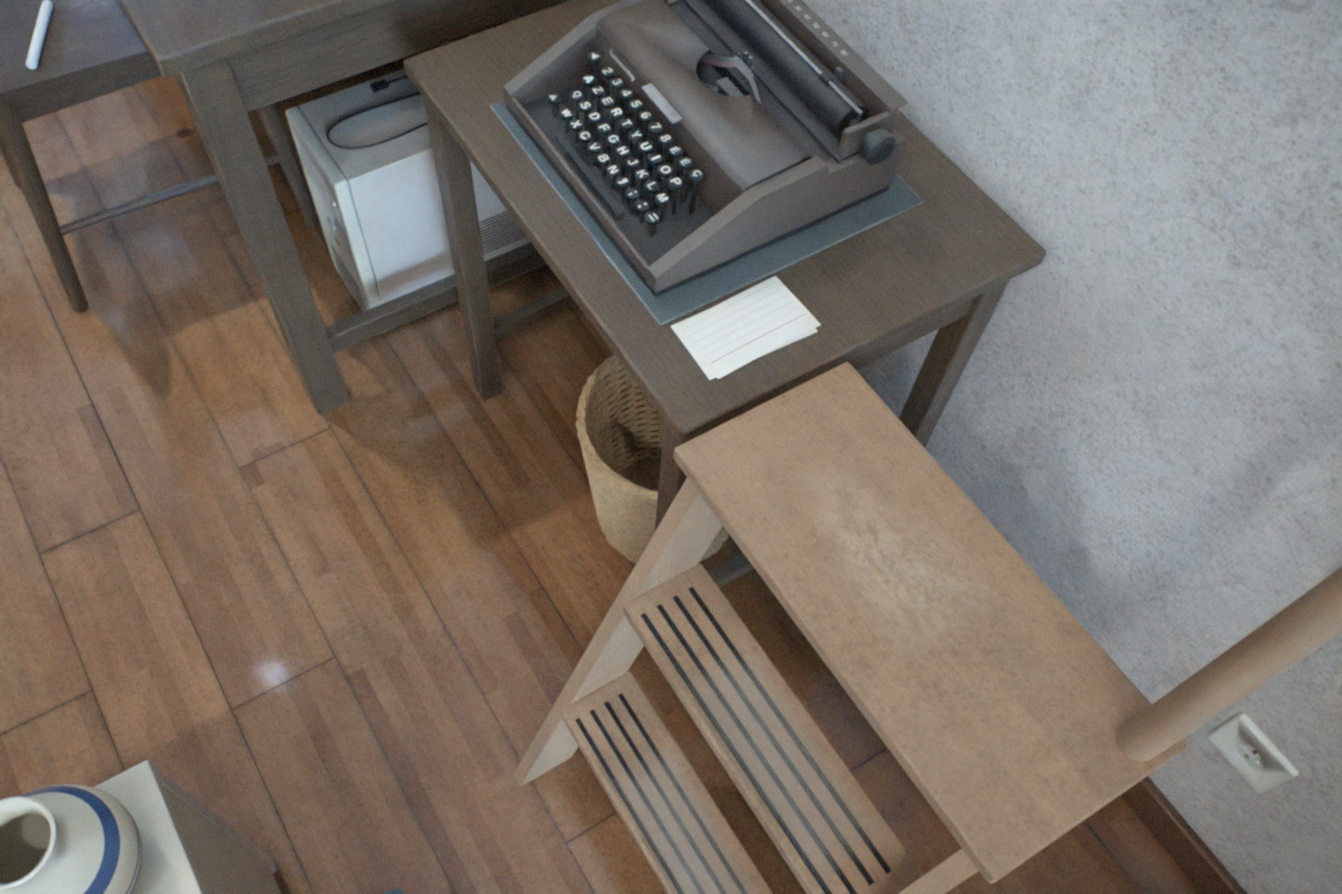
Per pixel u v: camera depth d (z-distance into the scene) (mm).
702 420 1062
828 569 973
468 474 1799
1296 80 887
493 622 1668
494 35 1334
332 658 1632
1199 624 1281
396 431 1837
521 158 1232
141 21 1222
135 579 1687
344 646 1642
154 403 1850
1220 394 1101
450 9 1389
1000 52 1147
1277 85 903
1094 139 1092
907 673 926
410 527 1746
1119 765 893
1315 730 1197
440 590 1692
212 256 2016
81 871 919
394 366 1905
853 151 1119
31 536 1718
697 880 1271
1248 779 1316
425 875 1482
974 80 1197
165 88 2233
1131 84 1026
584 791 1544
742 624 1189
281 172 2127
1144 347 1159
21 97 1592
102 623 1649
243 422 1837
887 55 1301
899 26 1261
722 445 1036
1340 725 1162
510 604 1684
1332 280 940
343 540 1731
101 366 1884
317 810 1521
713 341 1107
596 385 1579
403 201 1716
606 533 1707
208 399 1857
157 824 1046
